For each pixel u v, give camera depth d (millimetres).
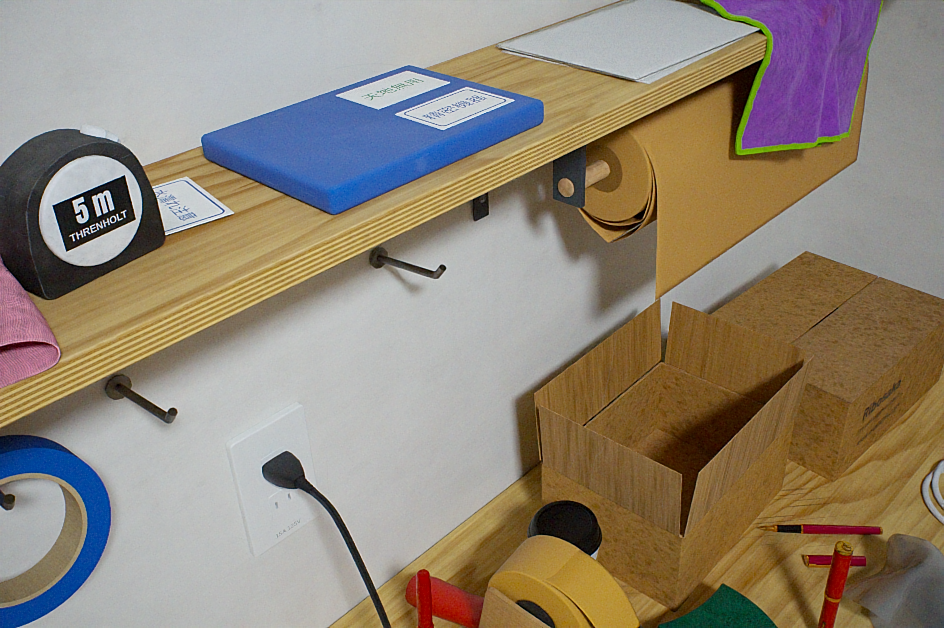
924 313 1091
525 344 961
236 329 678
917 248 1264
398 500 894
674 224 796
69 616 657
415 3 696
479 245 850
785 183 932
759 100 790
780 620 862
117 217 450
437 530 960
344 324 758
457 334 872
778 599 883
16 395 387
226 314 452
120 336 413
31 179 415
